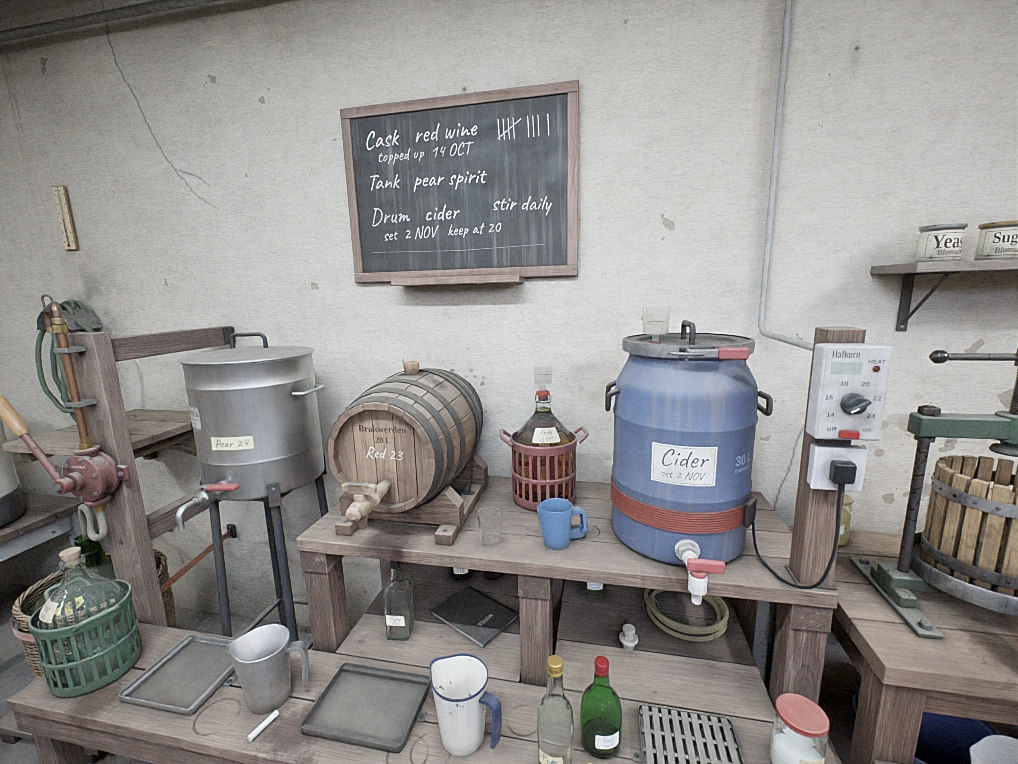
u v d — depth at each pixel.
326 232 1.513
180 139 1.557
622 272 1.345
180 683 1.123
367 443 1.101
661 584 0.980
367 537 1.164
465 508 1.240
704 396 0.918
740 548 1.023
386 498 1.121
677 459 0.953
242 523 1.840
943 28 1.082
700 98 1.215
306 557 1.177
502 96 1.294
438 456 1.057
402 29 1.339
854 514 1.344
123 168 1.628
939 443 1.260
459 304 1.467
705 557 0.986
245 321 1.649
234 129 1.508
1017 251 1.025
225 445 1.211
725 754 0.900
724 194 1.248
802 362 1.291
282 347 1.353
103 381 1.203
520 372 1.470
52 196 1.716
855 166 1.173
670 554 0.999
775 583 0.943
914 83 1.114
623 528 1.081
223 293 1.645
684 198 1.270
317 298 1.569
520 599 1.074
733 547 1.003
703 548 0.981
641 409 0.984
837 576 1.118
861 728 0.946
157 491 1.904
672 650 1.189
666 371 0.955
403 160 1.396
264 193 1.531
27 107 1.660
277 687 1.039
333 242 1.515
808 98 1.165
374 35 1.359
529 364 1.459
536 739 0.963
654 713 0.990
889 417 1.272
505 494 1.386
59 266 1.776
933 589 0.994
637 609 1.345
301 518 1.775
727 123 1.213
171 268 1.670
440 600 1.406
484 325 1.464
